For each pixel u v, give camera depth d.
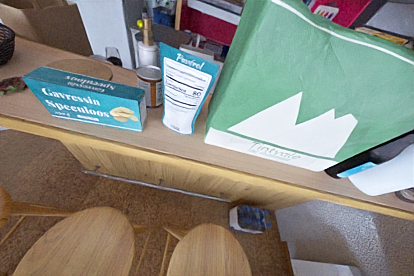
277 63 0.210
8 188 1.043
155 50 0.403
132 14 1.430
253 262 1.134
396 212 0.432
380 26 0.961
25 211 0.536
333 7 1.309
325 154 0.360
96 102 0.291
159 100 0.423
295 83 0.226
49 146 1.308
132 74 0.530
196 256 0.499
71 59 0.478
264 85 0.240
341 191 0.416
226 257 0.520
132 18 1.448
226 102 0.281
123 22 1.349
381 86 0.225
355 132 0.288
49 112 0.317
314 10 1.560
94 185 1.198
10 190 1.039
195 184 1.160
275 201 1.242
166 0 1.647
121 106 0.299
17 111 0.319
